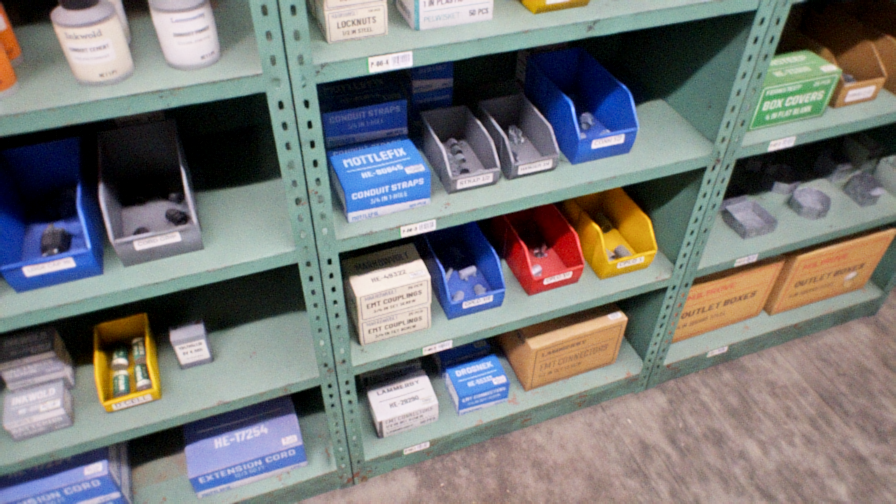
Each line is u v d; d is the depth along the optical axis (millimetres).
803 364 2220
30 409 1401
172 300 1711
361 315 1538
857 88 1654
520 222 1927
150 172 1427
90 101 982
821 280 2194
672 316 1913
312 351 1599
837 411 2091
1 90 971
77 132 1461
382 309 1551
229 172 1462
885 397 2130
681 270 1782
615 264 1736
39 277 1182
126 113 1011
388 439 1889
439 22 1155
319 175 1197
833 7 1833
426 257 1733
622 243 1877
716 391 2140
